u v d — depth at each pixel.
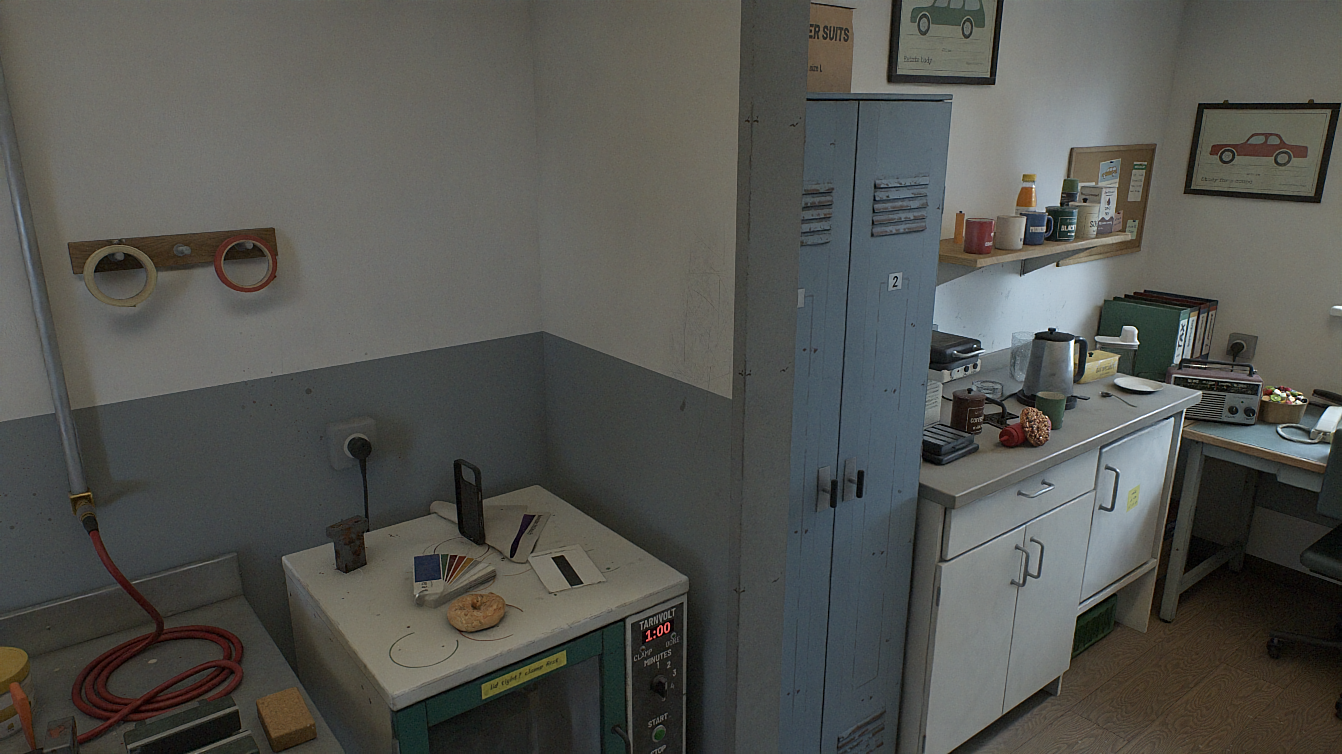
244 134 1.539
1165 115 3.536
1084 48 3.074
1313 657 3.046
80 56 1.376
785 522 1.628
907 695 2.360
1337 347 3.243
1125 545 2.908
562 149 1.805
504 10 1.774
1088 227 2.826
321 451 1.750
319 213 1.645
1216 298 3.530
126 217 1.461
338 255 1.684
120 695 1.401
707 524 1.646
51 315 1.403
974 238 2.511
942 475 2.240
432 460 1.902
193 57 1.467
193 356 1.570
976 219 2.563
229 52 1.498
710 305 1.530
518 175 1.874
